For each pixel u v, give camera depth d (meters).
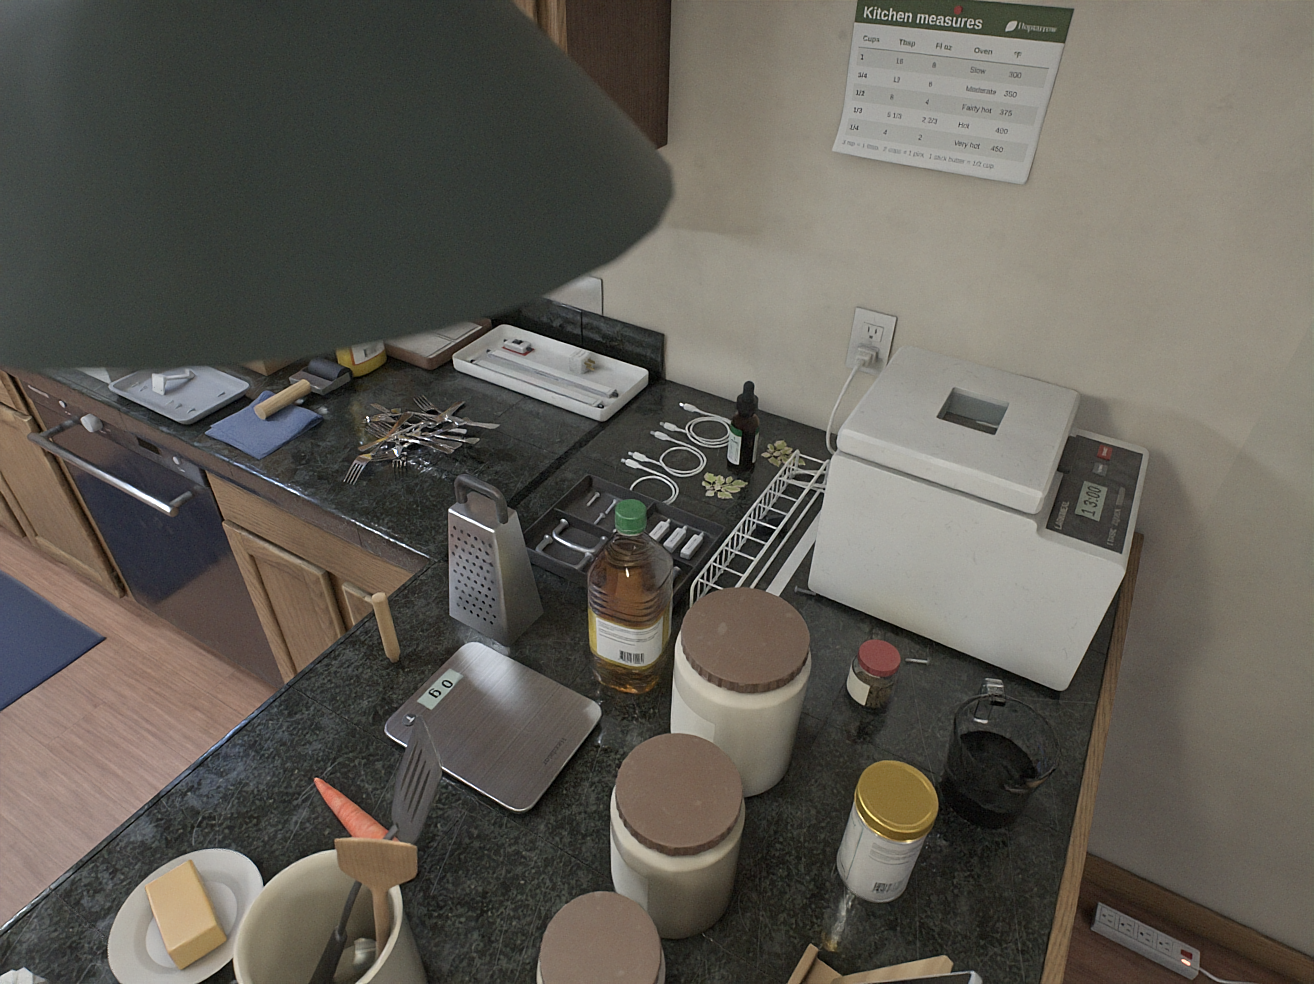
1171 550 1.350
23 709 2.113
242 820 0.933
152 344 0.178
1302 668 1.343
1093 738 1.046
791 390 1.560
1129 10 1.017
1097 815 1.731
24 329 0.178
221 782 0.968
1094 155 1.115
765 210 1.396
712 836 0.751
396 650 1.096
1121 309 1.198
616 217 0.236
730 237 1.455
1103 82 1.068
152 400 1.582
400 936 0.693
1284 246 1.063
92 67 0.185
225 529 1.638
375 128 0.197
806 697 1.084
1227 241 1.091
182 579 1.965
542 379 1.677
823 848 0.924
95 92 0.184
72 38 0.186
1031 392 1.129
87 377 1.646
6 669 2.203
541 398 1.613
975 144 1.180
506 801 0.939
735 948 0.839
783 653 0.881
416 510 1.356
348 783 0.971
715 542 1.270
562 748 0.995
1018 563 1.020
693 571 1.223
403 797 0.721
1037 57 1.089
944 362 1.187
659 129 1.385
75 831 1.865
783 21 1.225
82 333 0.178
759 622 0.914
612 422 1.569
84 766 1.992
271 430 1.513
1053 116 1.115
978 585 1.067
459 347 1.743
